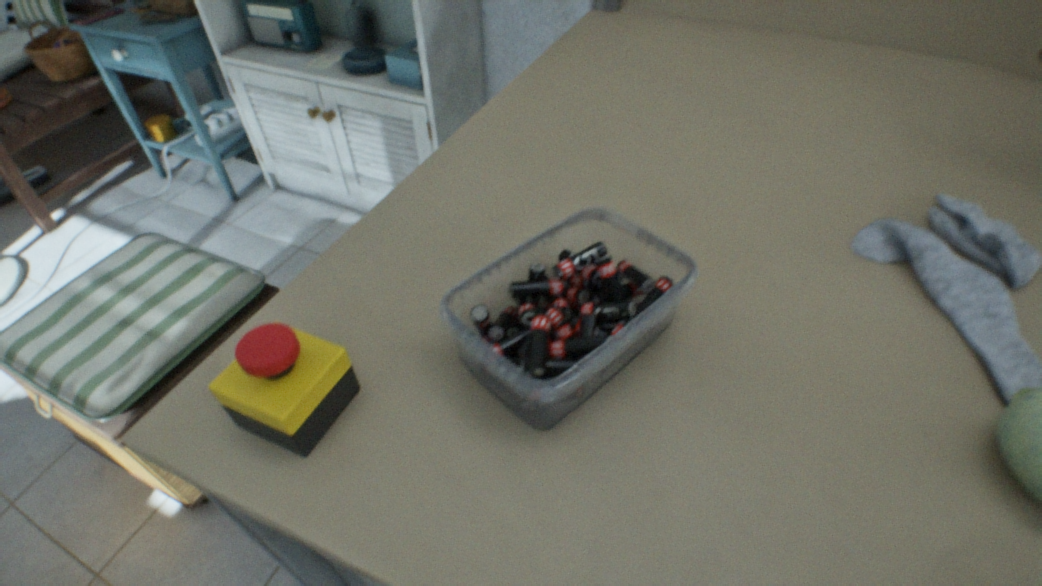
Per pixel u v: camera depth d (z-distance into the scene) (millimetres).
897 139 703
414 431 389
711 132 716
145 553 1054
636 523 341
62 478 1166
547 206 593
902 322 466
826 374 425
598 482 361
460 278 508
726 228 563
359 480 362
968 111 770
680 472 366
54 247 1759
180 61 1594
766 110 763
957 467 366
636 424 393
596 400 408
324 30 1756
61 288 1048
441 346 447
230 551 1060
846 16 946
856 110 765
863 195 608
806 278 507
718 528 338
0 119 1623
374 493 355
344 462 372
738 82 834
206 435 387
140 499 1135
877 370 428
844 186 621
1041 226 568
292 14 1549
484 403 406
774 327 462
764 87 820
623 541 333
